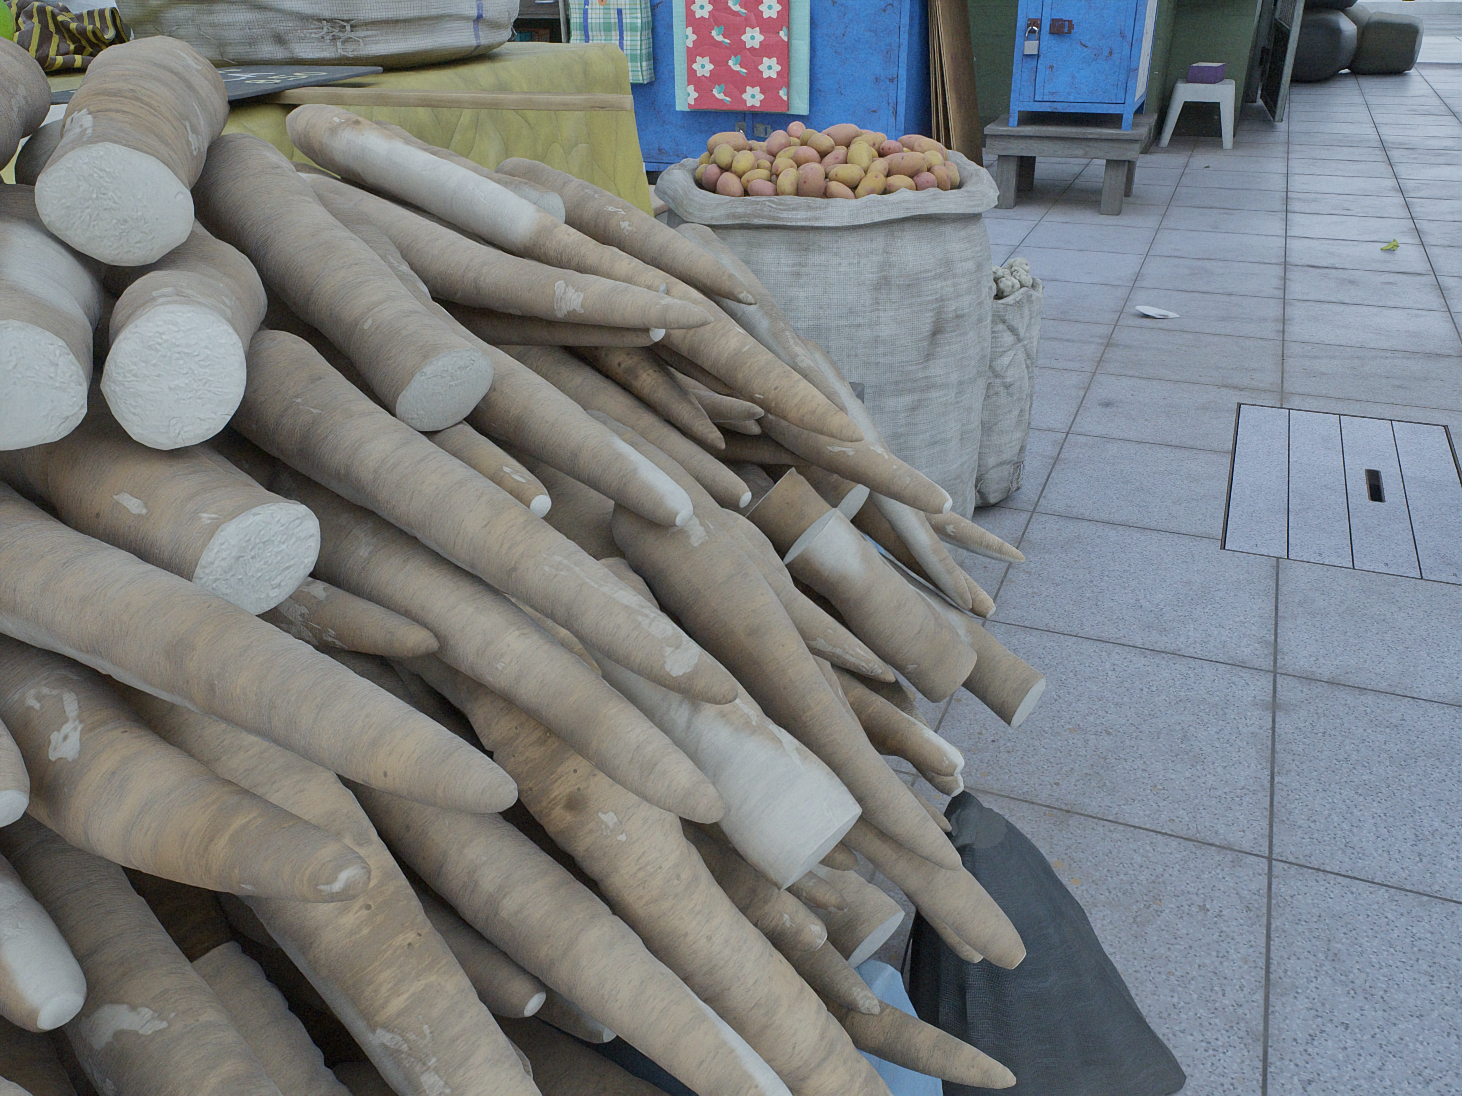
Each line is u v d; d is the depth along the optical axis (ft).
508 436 1.694
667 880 1.395
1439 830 4.412
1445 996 3.732
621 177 4.868
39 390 1.066
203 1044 0.998
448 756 0.908
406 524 1.330
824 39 13.839
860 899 1.930
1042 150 13.834
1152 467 7.426
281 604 1.314
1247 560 6.315
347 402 1.381
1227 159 17.084
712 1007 1.412
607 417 2.086
